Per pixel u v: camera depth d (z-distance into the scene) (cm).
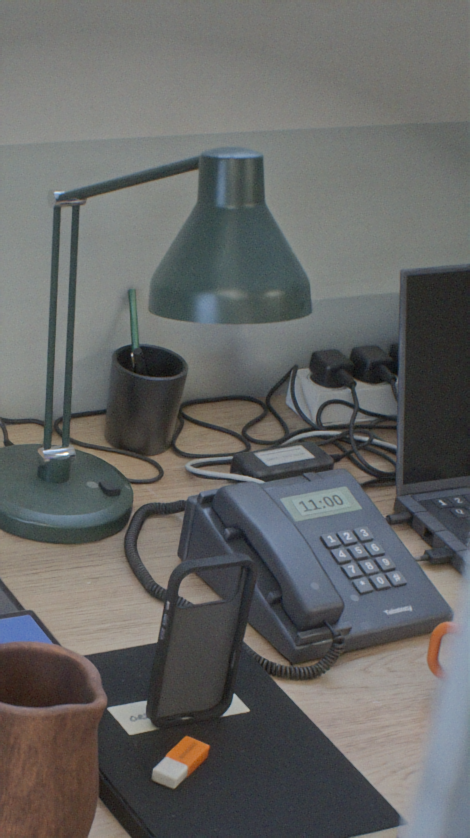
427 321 248.5
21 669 191.0
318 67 251.6
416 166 264.5
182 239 205.6
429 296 247.9
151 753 206.7
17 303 249.8
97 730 188.1
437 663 222.4
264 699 216.1
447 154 265.7
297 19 247.2
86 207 247.5
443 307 249.0
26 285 249.2
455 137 264.9
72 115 241.0
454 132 264.5
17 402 256.5
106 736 207.9
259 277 202.7
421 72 258.1
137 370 250.5
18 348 252.9
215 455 256.6
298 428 265.9
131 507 242.9
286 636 225.0
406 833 44.7
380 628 229.0
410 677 226.7
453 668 42.7
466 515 250.3
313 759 209.3
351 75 254.1
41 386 256.8
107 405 256.0
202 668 209.7
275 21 246.1
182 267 204.2
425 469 252.6
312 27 248.6
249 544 232.0
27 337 252.7
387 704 222.3
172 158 249.2
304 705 220.3
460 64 259.9
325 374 264.7
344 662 227.3
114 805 201.9
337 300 269.4
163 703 209.8
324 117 255.3
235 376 268.3
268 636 227.3
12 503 238.1
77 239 234.4
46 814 185.6
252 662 220.9
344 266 267.3
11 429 256.4
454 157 266.3
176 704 210.5
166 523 244.4
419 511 249.9
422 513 249.7
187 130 248.2
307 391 266.1
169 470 253.7
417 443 251.4
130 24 238.5
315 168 258.3
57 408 259.3
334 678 224.8
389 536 238.4
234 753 208.5
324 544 234.9
